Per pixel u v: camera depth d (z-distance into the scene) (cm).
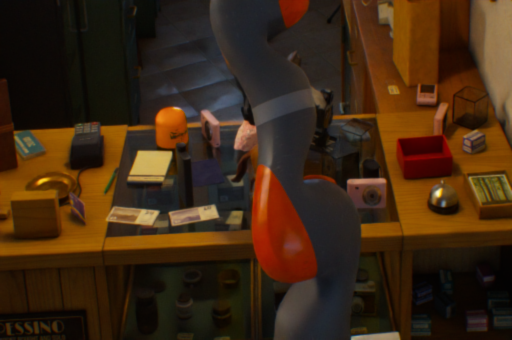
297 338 225.2
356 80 422.1
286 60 222.1
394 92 341.6
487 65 339.4
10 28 441.9
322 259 216.8
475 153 300.7
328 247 216.4
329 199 217.9
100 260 269.8
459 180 288.5
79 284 274.6
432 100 330.5
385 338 255.4
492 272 302.1
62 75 449.7
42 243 272.7
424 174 290.1
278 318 229.8
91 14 491.3
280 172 216.6
